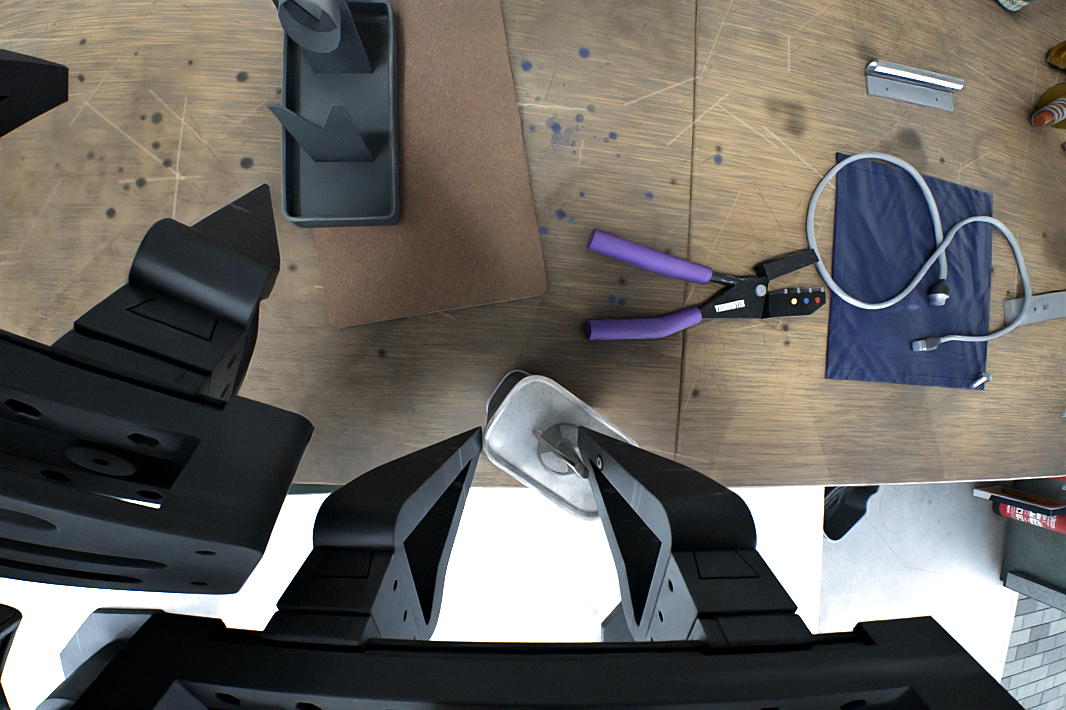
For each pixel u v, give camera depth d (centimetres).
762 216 27.0
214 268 5.5
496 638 37.3
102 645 30.8
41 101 7.0
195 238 5.4
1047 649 156.9
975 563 145.7
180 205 21.4
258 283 5.9
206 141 21.5
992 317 30.7
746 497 41.0
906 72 27.5
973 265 30.1
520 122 24.3
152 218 21.1
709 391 26.8
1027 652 154.4
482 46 23.4
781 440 27.8
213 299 5.5
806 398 28.0
